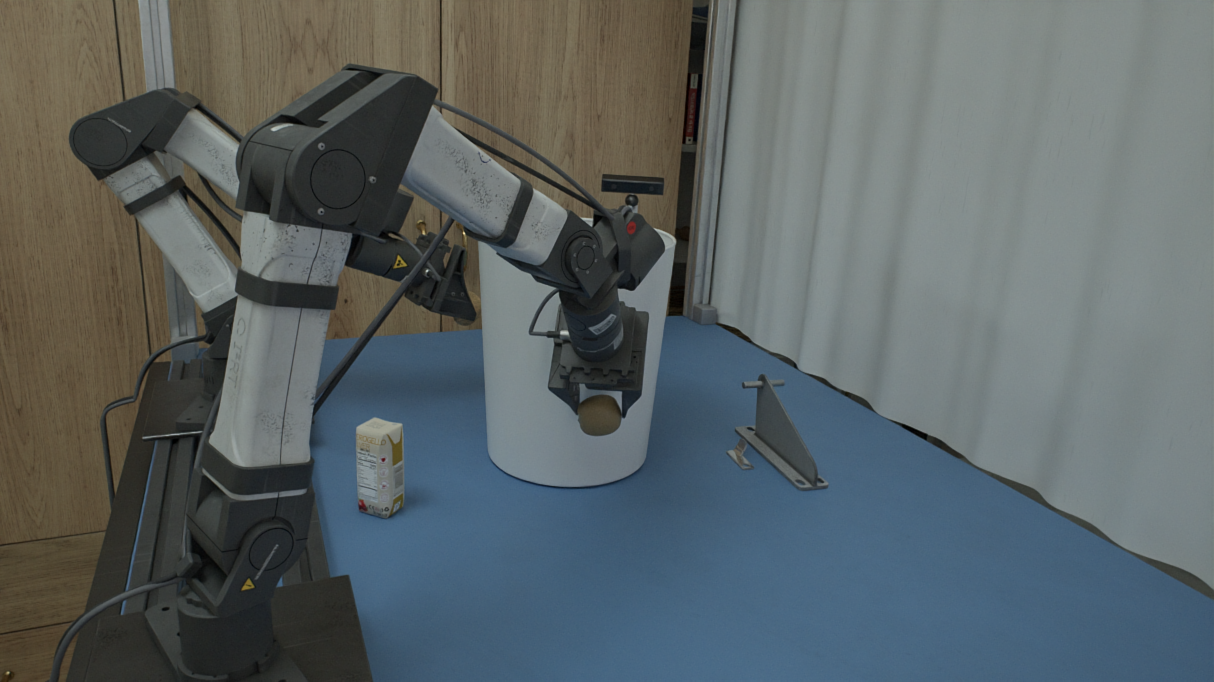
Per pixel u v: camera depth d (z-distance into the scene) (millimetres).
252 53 1492
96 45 1397
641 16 1758
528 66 1693
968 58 1141
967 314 1181
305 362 587
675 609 806
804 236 1509
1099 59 972
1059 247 1035
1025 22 1064
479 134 1692
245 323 568
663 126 1848
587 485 1029
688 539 931
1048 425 1077
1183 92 884
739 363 1533
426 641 740
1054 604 850
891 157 1292
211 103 1488
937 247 1213
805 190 1497
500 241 687
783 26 1521
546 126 1743
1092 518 1017
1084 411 1011
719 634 773
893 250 1299
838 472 1117
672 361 1522
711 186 1730
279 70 1516
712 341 1655
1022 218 1074
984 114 1130
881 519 1000
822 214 1432
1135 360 954
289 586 730
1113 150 970
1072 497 1036
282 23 1497
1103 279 978
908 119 1256
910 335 1266
